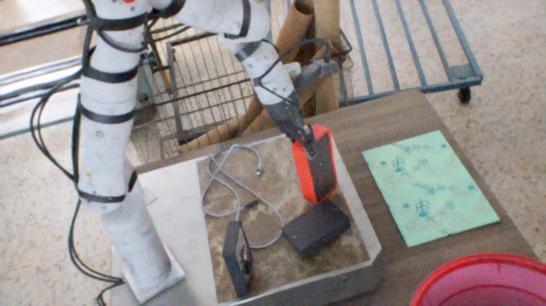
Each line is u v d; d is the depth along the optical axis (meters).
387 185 1.633
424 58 3.562
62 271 2.854
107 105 1.026
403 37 3.764
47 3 5.116
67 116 3.561
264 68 1.213
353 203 1.452
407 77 3.459
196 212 1.528
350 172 1.701
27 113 3.919
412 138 1.751
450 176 1.616
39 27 4.021
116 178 1.139
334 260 1.338
